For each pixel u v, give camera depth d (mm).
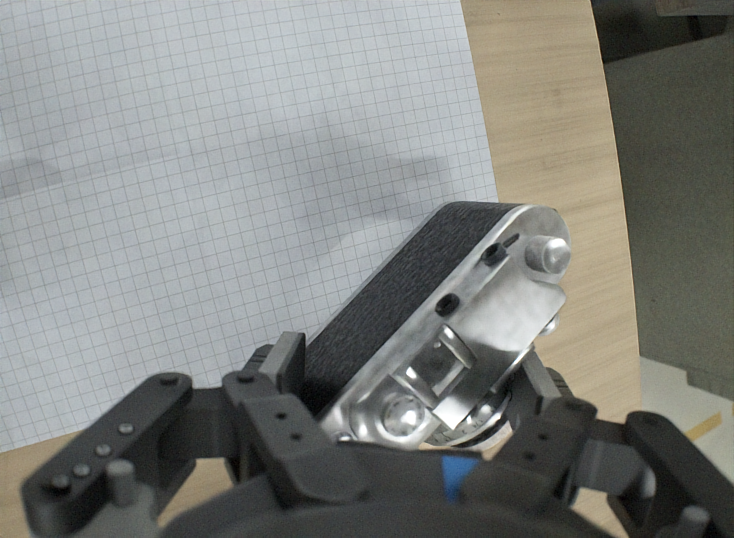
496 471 94
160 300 192
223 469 207
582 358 261
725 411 1648
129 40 177
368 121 210
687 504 100
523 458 103
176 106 186
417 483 103
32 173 171
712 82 758
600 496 279
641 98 898
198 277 195
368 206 214
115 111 179
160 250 190
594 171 251
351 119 208
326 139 205
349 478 89
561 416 131
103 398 188
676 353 973
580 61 241
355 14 203
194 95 187
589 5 240
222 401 138
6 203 169
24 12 163
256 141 197
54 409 182
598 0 429
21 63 165
